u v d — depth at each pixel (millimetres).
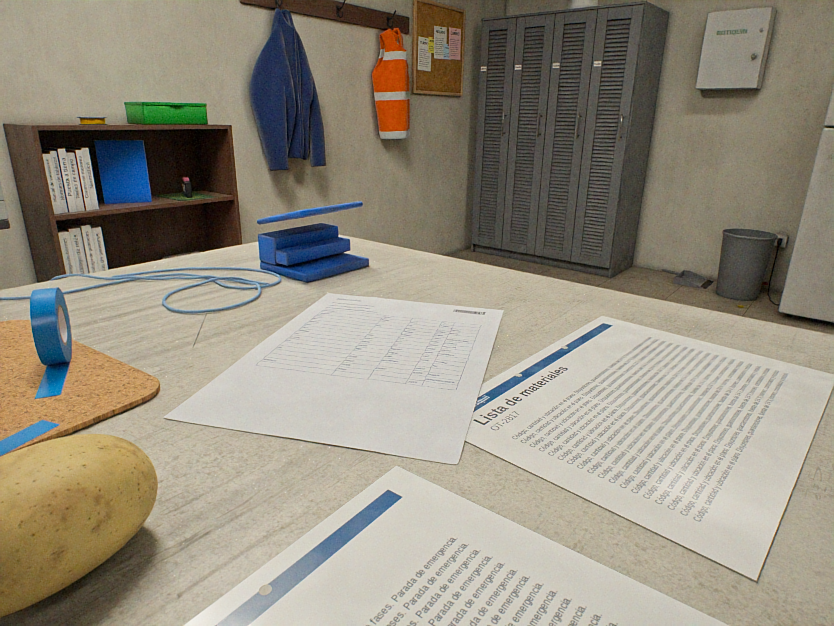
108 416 385
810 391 438
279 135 2880
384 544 275
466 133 4454
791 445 365
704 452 356
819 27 3308
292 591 247
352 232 3687
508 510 302
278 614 236
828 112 2872
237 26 2746
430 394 424
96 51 2291
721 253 3621
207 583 252
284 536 281
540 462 342
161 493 311
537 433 374
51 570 222
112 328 545
